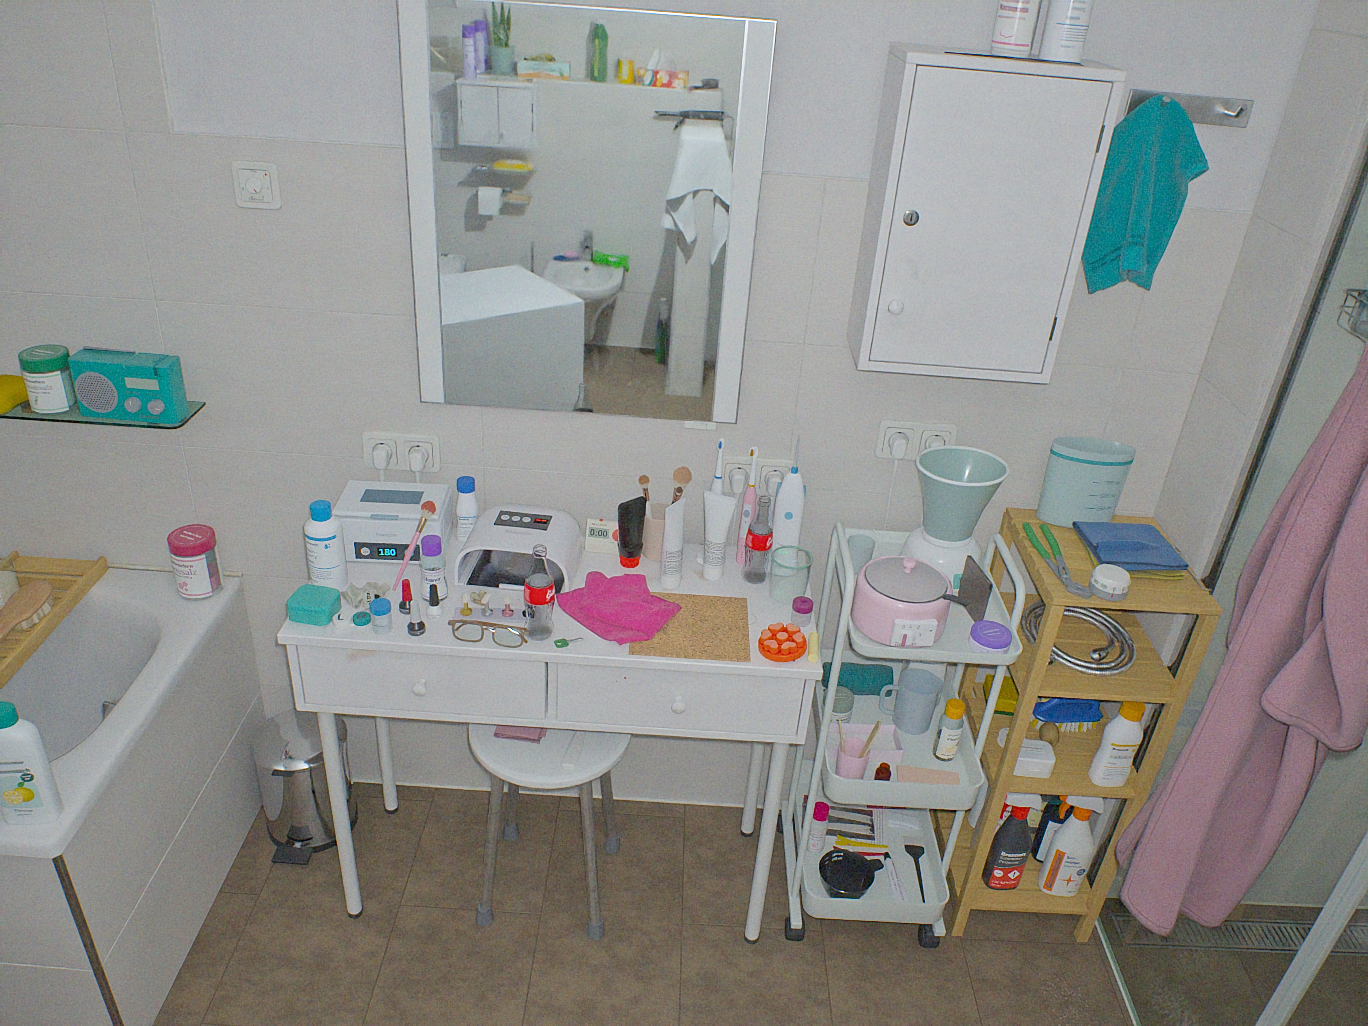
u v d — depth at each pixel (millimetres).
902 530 2076
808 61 1652
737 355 1864
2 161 1739
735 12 1618
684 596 1874
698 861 2308
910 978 2077
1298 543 1373
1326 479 1328
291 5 1622
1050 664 1906
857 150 1720
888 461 1999
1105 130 1529
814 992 2035
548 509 1944
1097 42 1628
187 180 1752
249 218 1784
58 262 1827
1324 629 1331
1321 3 1576
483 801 2420
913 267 1640
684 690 1758
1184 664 1817
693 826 2398
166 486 2055
